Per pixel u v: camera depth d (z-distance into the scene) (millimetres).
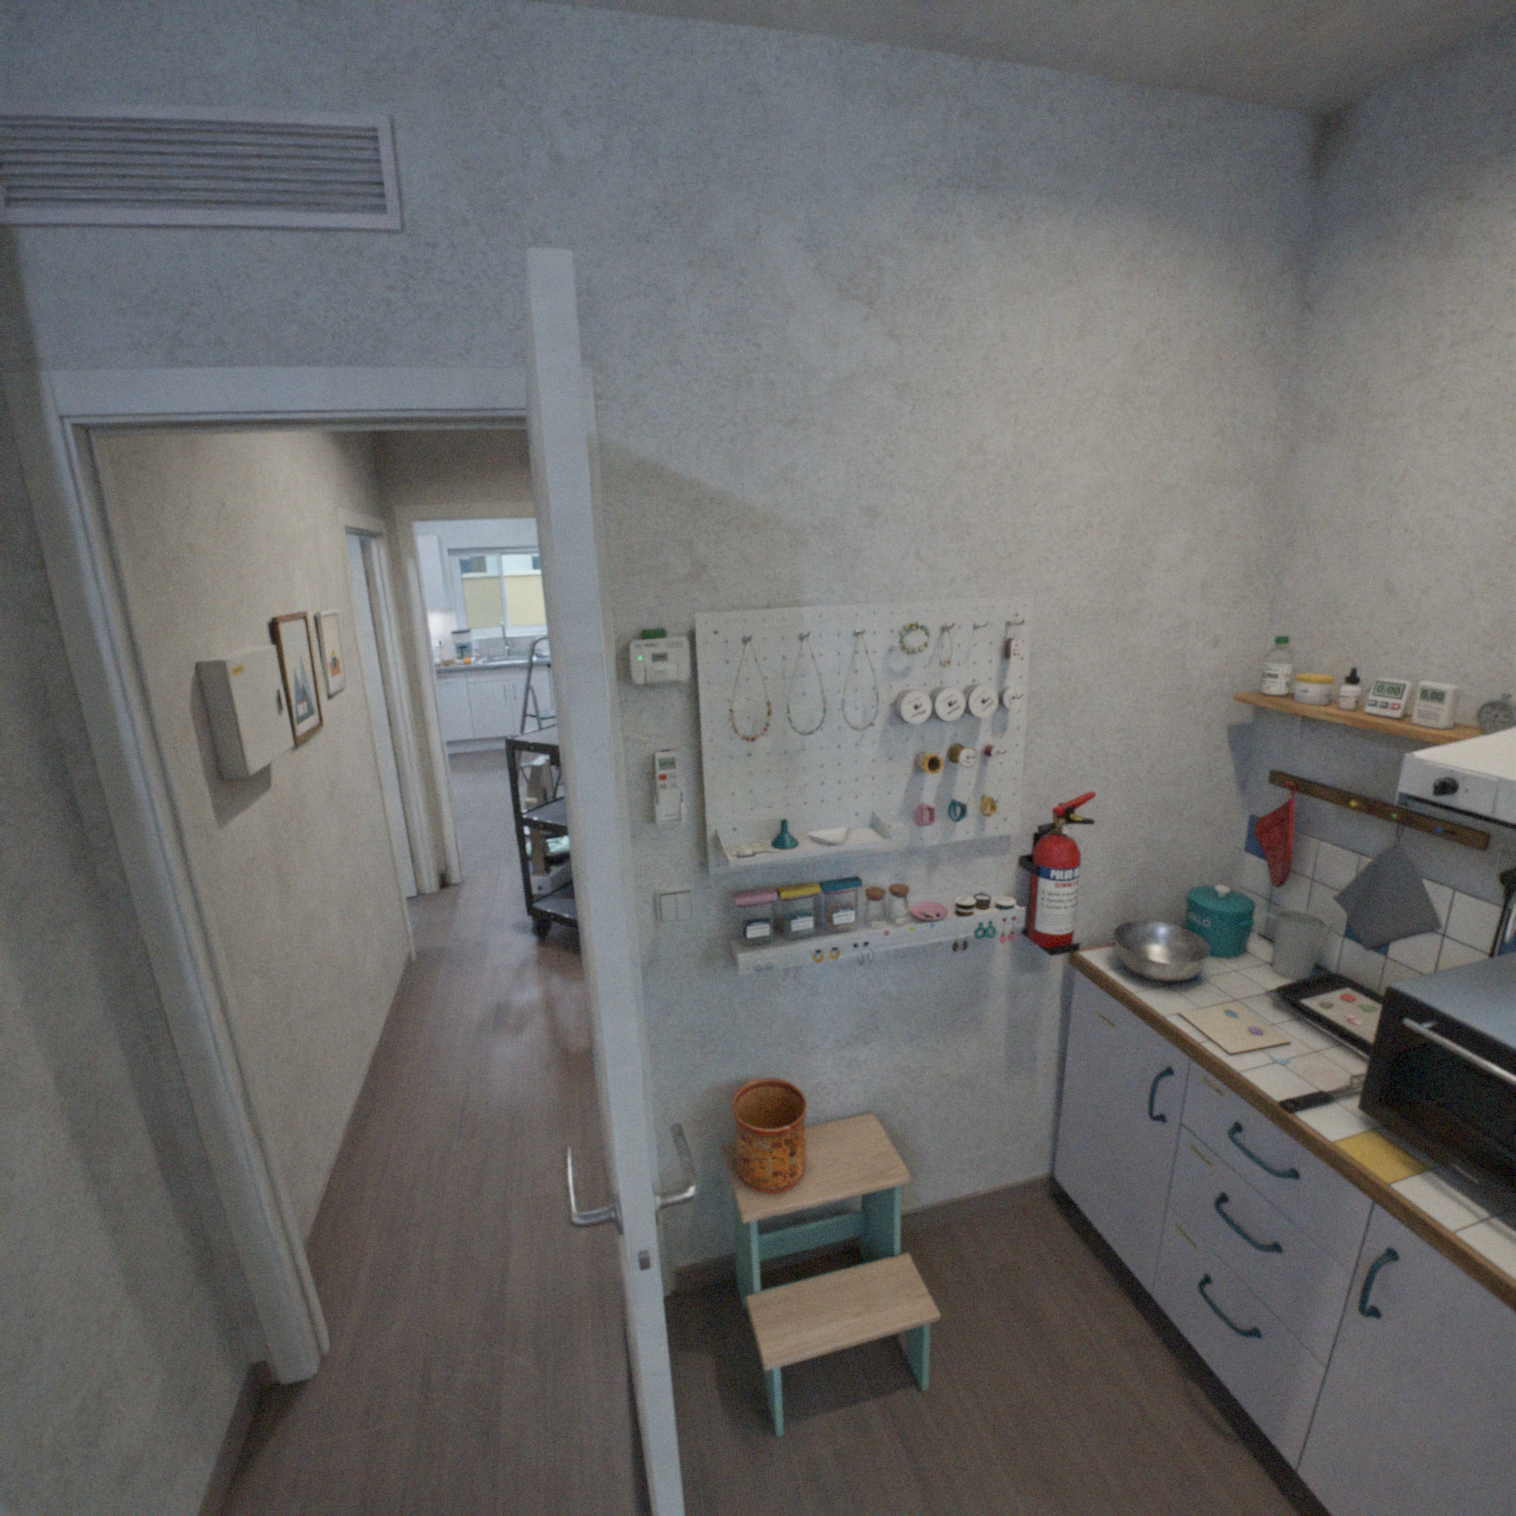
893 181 1391
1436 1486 1114
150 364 1184
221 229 1163
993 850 1821
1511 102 1244
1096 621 1734
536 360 641
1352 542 1631
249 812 1985
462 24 1171
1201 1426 1545
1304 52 1349
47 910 1207
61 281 1127
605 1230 2106
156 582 1618
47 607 1230
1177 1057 1610
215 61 1106
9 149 1069
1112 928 1977
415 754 4192
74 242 1119
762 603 1532
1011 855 1837
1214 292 1605
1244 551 1788
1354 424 1596
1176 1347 1713
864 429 1495
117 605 1273
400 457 3892
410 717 4137
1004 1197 2115
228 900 1813
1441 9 1219
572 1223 932
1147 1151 1727
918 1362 1656
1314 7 1227
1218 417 1682
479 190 1237
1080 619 1722
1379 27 1272
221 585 1943
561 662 797
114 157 1103
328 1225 2139
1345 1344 1261
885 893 1775
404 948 3498
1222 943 1845
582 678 718
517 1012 3174
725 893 1673
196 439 1864
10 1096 1079
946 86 1371
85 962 1289
